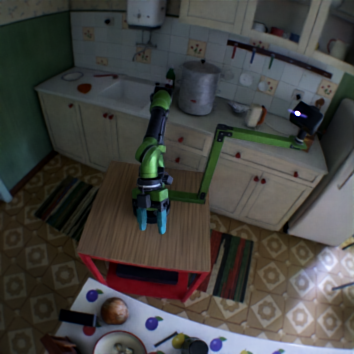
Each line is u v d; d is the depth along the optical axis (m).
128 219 0.904
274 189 1.453
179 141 1.424
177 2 1.355
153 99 0.740
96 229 0.842
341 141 1.213
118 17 1.549
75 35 1.767
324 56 1.009
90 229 0.837
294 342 1.077
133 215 0.923
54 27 1.538
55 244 1.461
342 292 1.348
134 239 0.837
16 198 1.689
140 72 1.818
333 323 1.155
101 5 1.516
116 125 1.580
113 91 1.743
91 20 1.625
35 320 1.008
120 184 1.043
